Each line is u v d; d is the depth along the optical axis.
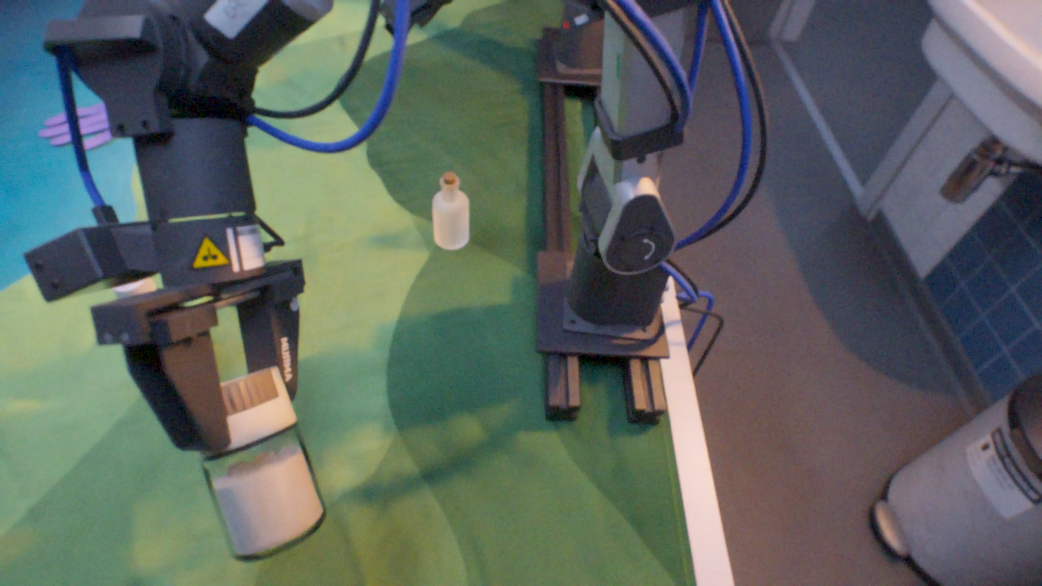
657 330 0.565
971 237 1.433
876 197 1.800
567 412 0.519
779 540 1.176
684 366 0.587
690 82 0.369
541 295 0.582
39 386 0.516
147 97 0.295
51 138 0.736
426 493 0.481
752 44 2.592
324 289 0.612
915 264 1.621
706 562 0.465
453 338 0.584
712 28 2.550
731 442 1.310
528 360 0.573
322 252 0.645
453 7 1.058
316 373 0.546
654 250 0.465
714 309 1.563
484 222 0.697
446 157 0.772
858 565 1.155
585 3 0.801
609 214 0.444
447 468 0.496
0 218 0.642
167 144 0.309
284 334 0.394
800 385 1.424
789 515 1.211
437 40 0.975
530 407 0.540
